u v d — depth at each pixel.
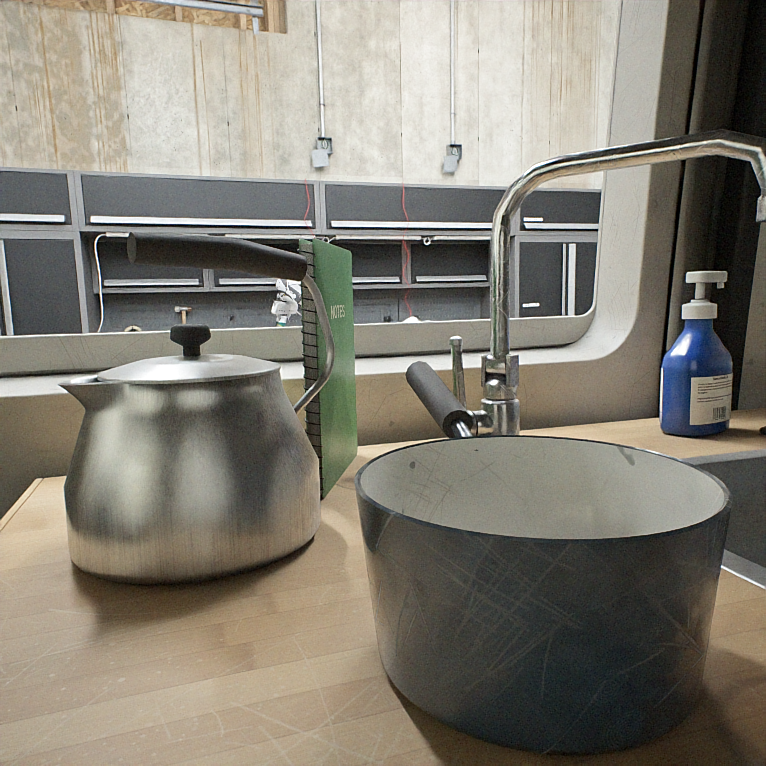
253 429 0.340
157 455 0.319
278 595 0.312
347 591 0.314
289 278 0.408
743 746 0.204
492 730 0.200
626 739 0.197
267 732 0.214
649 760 0.199
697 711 0.221
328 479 0.473
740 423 0.687
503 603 0.188
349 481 0.500
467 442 0.313
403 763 0.199
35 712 0.230
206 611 0.298
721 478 0.533
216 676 0.247
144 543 0.315
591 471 0.300
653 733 0.200
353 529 0.397
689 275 0.633
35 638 0.280
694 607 0.198
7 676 0.253
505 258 0.538
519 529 0.315
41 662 0.261
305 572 0.337
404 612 0.212
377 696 0.231
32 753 0.209
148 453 0.320
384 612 0.226
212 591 0.318
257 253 0.386
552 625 0.186
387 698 0.230
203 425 0.327
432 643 0.205
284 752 0.205
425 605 0.203
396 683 0.228
